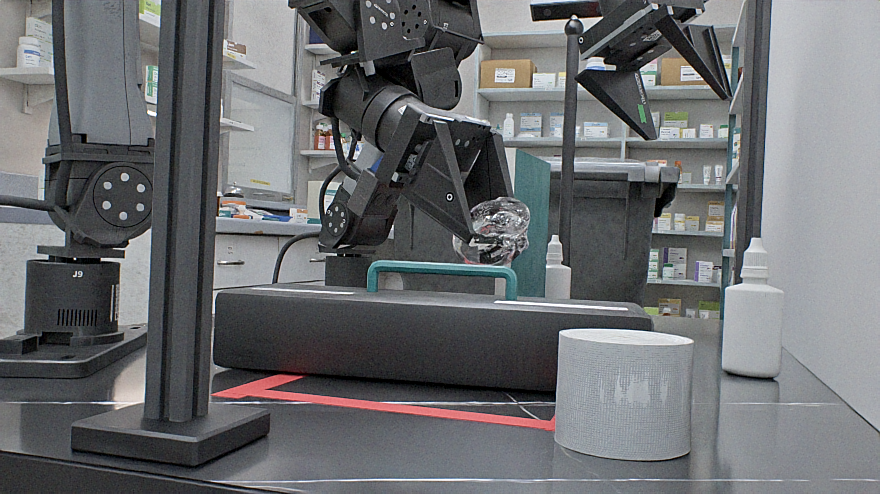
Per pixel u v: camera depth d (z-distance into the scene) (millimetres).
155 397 333
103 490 304
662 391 346
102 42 544
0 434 342
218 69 343
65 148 521
